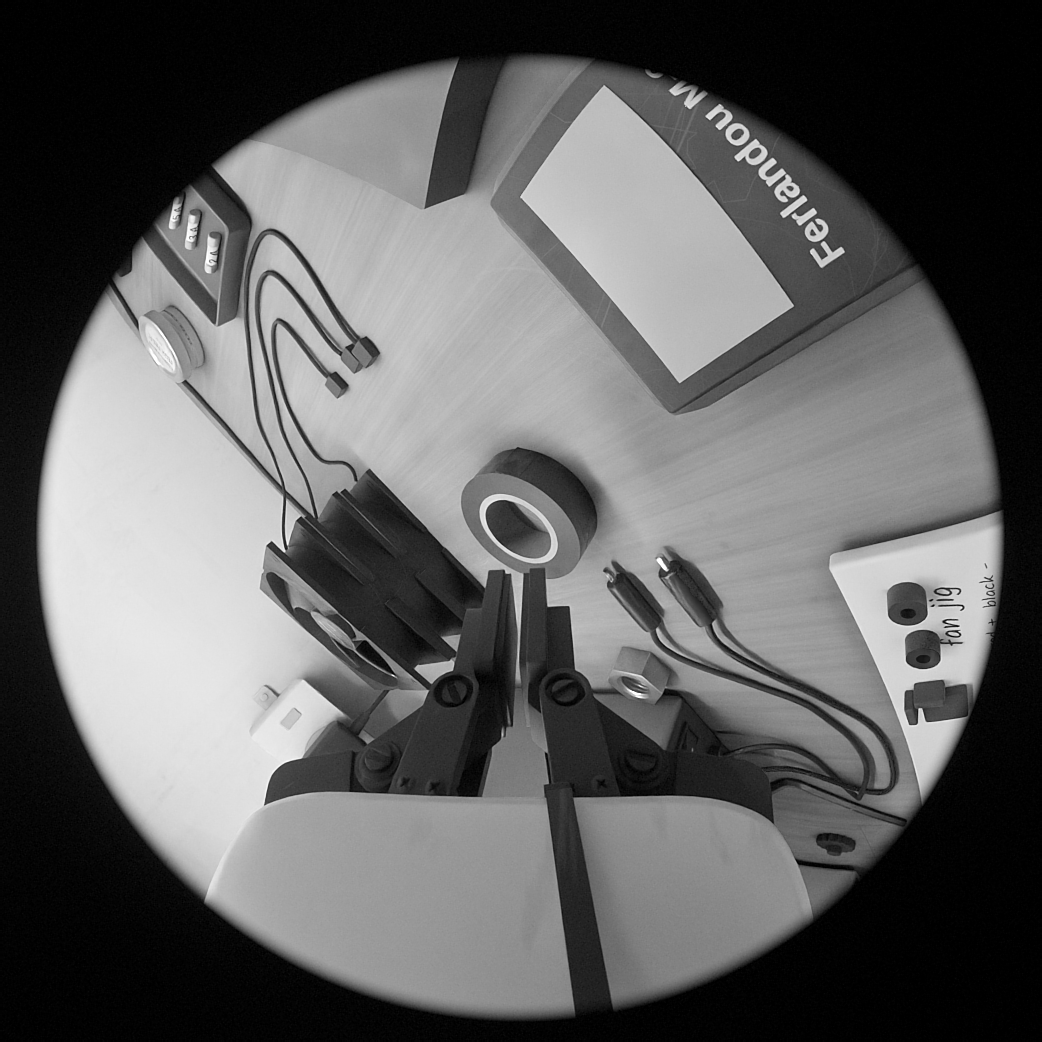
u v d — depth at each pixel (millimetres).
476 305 145
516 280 132
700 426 134
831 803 246
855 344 96
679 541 170
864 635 138
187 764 274
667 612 204
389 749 89
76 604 254
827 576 145
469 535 248
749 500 142
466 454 201
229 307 206
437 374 176
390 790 78
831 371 103
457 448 202
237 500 343
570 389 149
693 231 73
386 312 167
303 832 64
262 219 163
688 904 51
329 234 153
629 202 75
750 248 70
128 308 284
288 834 64
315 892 55
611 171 72
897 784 199
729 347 84
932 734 148
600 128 68
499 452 189
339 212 144
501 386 164
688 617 198
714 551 165
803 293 70
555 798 68
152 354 264
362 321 177
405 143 96
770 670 190
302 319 195
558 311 132
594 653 267
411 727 96
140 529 294
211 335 247
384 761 87
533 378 154
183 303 240
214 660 305
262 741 282
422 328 164
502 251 127
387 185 106
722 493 146
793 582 154
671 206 72
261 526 351
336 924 51
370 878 57
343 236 151
